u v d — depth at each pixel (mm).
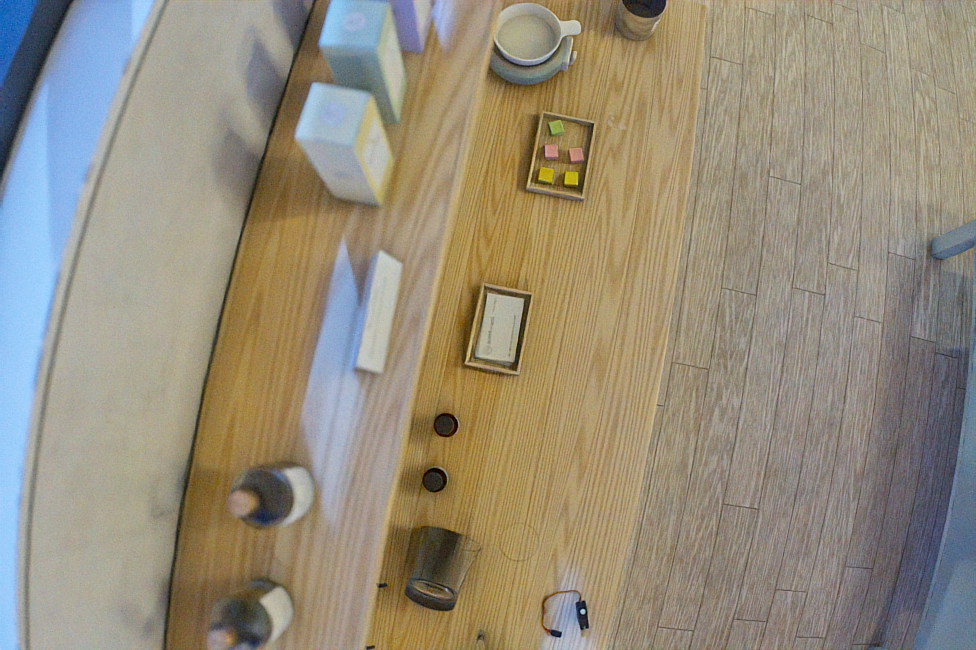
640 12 1046
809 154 1878
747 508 1731
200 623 497
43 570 317
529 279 994
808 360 1788
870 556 1699
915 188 1862
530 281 994
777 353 1792
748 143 1884
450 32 569
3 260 315
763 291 1818
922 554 1693
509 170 1020
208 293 509
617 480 950
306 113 430
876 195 1858
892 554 1697
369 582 502
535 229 1005
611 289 991
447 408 968
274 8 503
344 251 541
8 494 296
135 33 333
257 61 500
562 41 1010
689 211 1854
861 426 1757
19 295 312
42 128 326
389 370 526
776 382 1781
